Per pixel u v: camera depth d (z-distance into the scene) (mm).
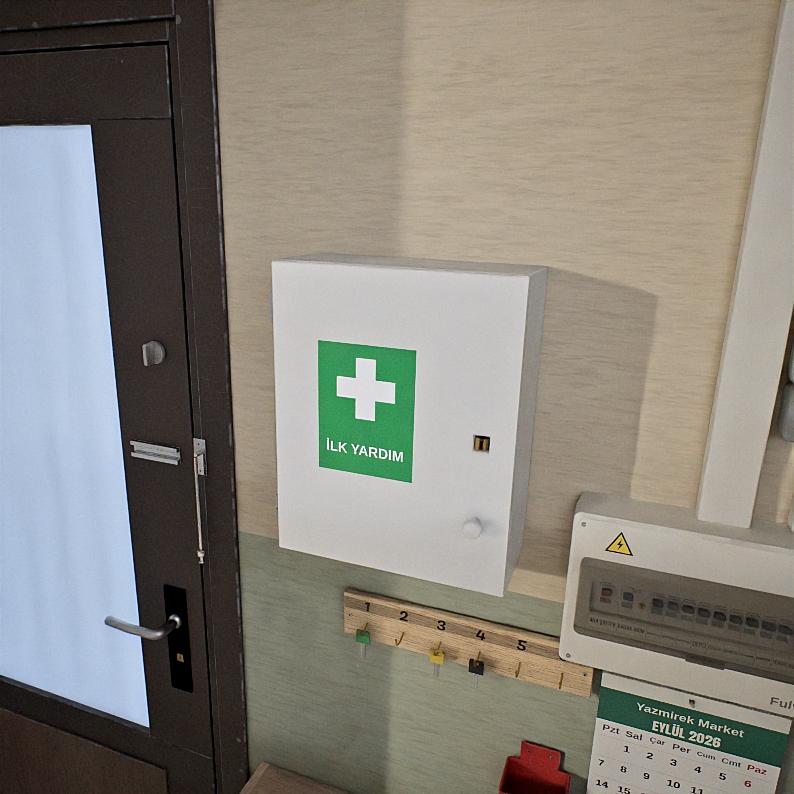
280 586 1129
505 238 846
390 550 855
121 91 994
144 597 1261
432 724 1090
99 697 1410
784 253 711
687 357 806
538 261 839
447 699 1066
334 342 806
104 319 1138
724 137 734
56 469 1276
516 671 943
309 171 917
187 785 1360
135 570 1251
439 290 742
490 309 728
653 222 781
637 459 859
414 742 1113
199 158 959
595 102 770
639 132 762
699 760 920
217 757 1305
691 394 815
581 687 952
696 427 823
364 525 859
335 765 1192
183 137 960
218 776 1318
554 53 772
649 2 726
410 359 776
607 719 955
